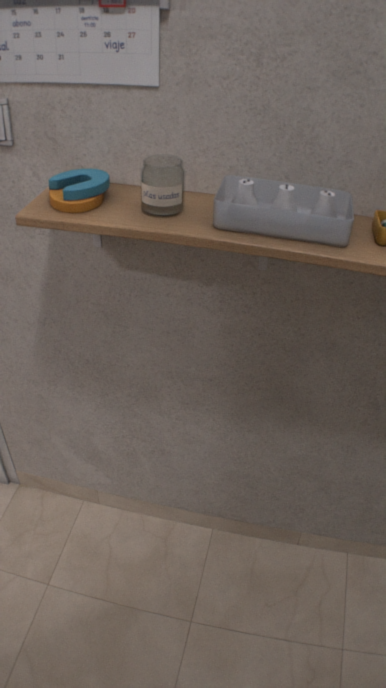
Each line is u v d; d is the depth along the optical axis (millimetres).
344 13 634
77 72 761
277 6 648
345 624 1253
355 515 1302
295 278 916
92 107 798
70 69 760
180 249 931
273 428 1162
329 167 779
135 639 1214
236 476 1299
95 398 1231
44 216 767
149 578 1348
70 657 1166
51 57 752
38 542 1412
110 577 1344
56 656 1164
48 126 833
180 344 1069
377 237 729
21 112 825
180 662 1172
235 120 766
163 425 1237
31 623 1227
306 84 708
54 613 1253
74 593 1301
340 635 1229
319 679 1141
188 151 813
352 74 684
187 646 1205
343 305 928
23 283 1060
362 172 771
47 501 1522
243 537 1458
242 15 666
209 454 1267
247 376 1083
